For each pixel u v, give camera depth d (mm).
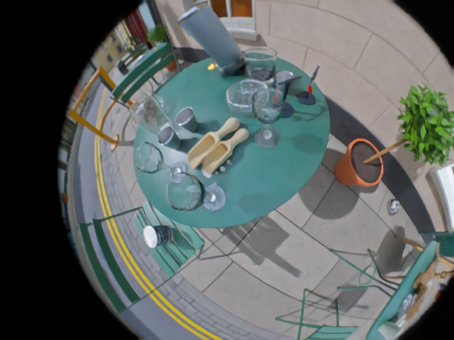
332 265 808
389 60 291
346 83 615
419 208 693
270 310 688
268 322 640
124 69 386
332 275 782
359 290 714
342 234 876
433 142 182
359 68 468
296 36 519
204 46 195
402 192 822
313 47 535
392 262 769
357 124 794
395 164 732
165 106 291
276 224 893
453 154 206
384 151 551
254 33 615
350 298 694
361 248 838
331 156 1037
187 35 854
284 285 765
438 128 146
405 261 746
